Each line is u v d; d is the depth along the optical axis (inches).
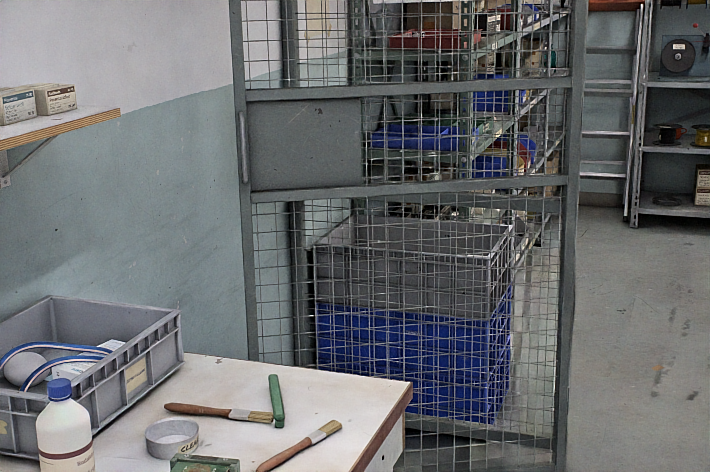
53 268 77.37
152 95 89.23
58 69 76.04
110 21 82.13
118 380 65.63
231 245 106.96
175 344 72.59
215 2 99.23
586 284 183.65
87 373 61.58
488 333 109.77
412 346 125.68
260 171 100.77
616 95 223.36
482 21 154.36
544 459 121.43
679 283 183.28
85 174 80.41
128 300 88.09
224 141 103.45
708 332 160.06
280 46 115.18
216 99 101.02
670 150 212.19
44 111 66.43
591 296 177.34
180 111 94.23
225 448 61.52
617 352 152.82
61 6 75.83
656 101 227.34
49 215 76.37
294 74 115.89
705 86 206.26
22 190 73.10
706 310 169.62
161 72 90.40
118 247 85.87
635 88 221.07
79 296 80.96
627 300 175.02
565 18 229.10
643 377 143.88
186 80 94.87
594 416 132.26
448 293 117.61
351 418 65.10
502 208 111.81
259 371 72.67
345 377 71.35
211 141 100.69
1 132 60.48
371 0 144.88
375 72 149.27
